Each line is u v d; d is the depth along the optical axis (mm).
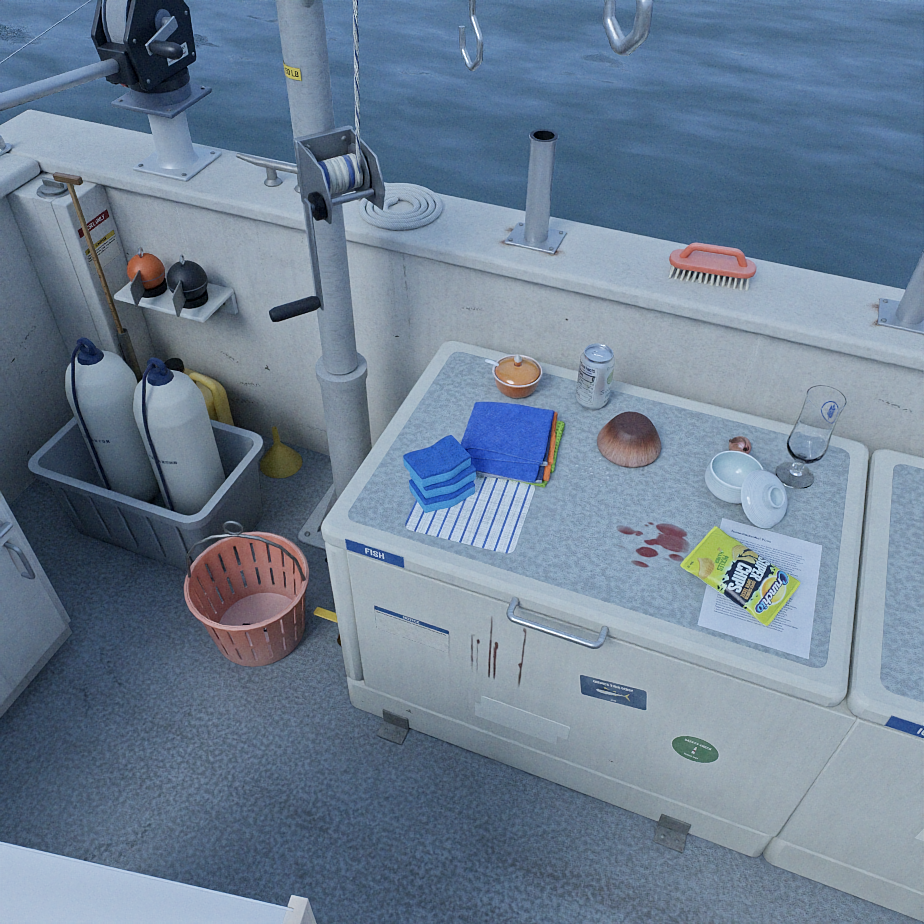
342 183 1516
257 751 1851
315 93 1469
